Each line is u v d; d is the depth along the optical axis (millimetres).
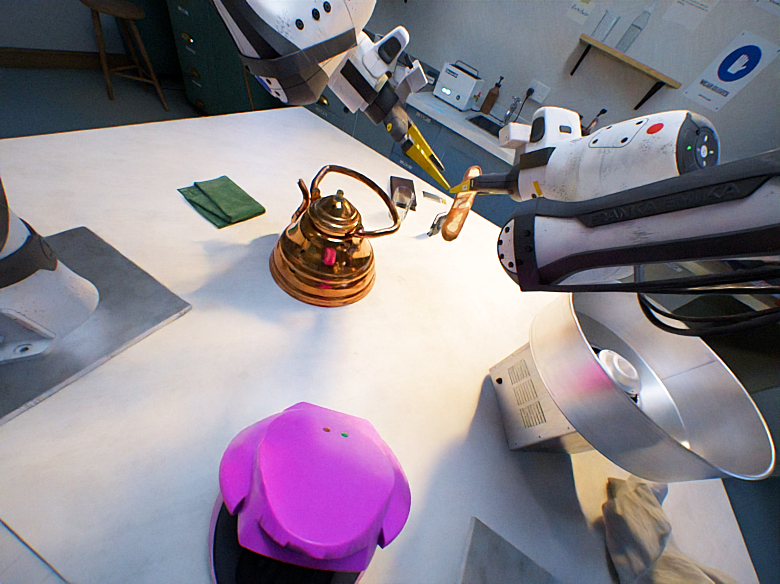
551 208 258
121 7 1685
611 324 559
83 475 332
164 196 647
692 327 1823
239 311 530
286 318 554
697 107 1292
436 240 924
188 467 367
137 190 631
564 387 377
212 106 2031
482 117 1577
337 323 588
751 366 1425
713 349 1647
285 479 225
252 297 558
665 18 1196
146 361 427
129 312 450
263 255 636
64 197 557
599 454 603
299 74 290
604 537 494
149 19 2014
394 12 1646
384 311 652
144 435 373
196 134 844
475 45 1552
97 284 461
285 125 1079
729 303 1628
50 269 366
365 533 209
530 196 375
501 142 404
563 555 453
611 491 556
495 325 754
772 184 150
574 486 536
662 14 1195
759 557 1388
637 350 542
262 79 304
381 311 649
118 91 2045
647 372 515
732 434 392
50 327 379
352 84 388
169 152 750
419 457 473
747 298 1128
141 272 499
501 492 483
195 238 602
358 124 1566
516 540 444
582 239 234
